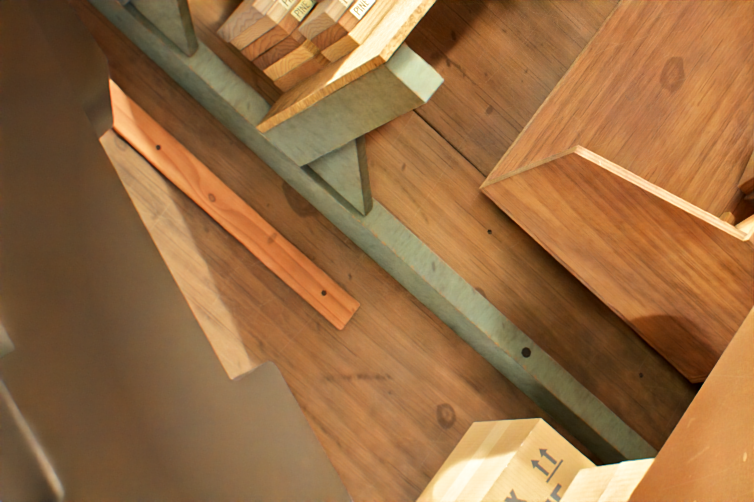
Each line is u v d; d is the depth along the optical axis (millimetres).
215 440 77
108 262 76
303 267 2520
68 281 74
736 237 2301
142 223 79
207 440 77
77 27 87
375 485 2525
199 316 2448
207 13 2523
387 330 2572
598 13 2816
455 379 2607
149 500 72
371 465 2527
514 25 2745
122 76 2452
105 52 2446
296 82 2431
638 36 2726
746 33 2817
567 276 2717
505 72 2725
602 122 2674
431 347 2598
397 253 2522
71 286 74
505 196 2551
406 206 2616
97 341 74
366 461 2524
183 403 77
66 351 72
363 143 2372
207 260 2466
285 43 2367
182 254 2451
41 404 69
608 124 2678
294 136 2409
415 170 2632
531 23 2759
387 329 2572
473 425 2537
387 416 2550
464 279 2639
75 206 76
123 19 2424
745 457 450
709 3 2795
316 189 2499
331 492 83
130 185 2433
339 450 2509
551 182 2449
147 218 2436
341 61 2287
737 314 2451
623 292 2581
